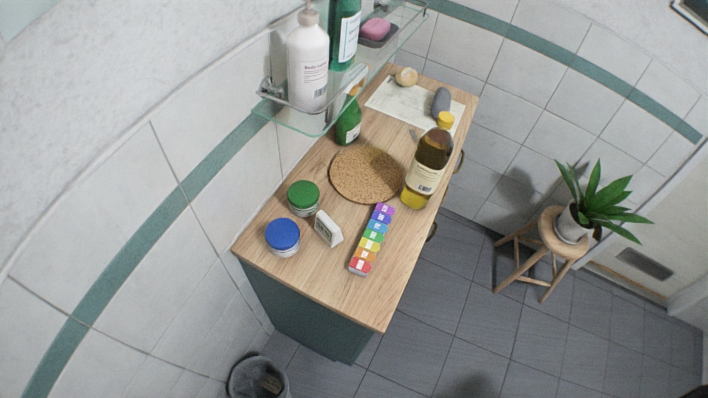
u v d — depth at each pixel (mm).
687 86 778
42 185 245
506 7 958
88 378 362
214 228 605
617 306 1551
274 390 1152
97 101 281
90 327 357
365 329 695
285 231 679
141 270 438
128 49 290
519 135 1290
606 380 1287
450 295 1524
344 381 1240
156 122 369
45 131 230
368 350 1331
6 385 200
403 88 1114
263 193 748
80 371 343
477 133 1384
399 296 679
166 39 334
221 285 721
